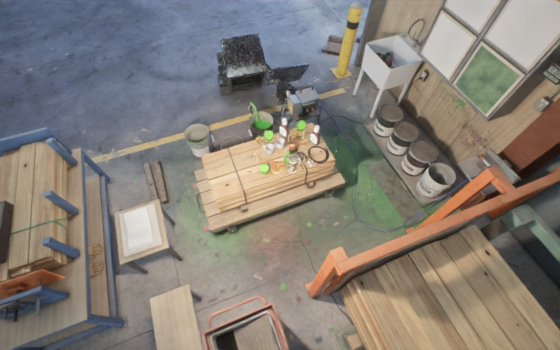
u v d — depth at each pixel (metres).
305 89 3.535
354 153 3.700
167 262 2.957
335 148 3.755
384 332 1.830
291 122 3.988
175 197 3.355
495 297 1.895
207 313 2.708
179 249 3.030
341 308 2.741
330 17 5.386
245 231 3.141
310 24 5.259
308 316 2.702
